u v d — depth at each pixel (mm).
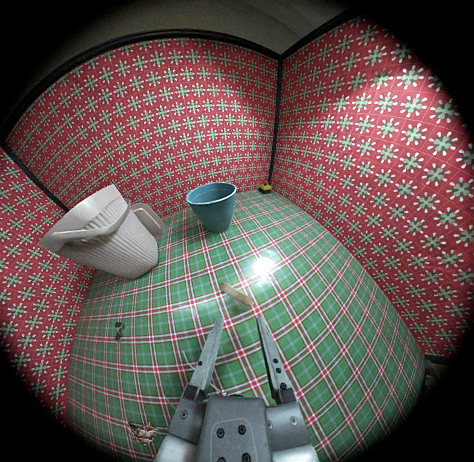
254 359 112
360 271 182
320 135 192
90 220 80
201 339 148
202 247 339
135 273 223
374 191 117
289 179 458
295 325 149
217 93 172
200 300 217
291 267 257
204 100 184
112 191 138
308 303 177
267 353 51
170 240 374
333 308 147
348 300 143
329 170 237
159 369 80
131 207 239
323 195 308
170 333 150
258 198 547
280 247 311
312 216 406
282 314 175
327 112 118
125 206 191
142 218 293
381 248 123
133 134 172
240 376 86
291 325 152
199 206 242
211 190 366
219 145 358
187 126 246
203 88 145
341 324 111
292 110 210
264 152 450
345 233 255
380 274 121
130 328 135
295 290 209
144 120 157
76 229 60
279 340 133
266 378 77
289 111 223
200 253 322
